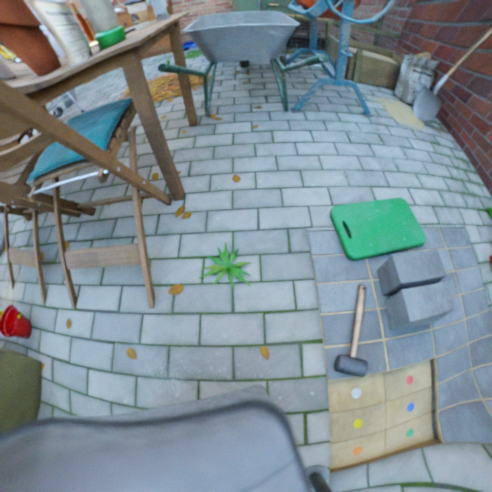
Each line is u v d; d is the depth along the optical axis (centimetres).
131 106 74.8
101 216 107.9
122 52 48.0
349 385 72.3
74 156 58.2
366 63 147.6
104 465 6.2
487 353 63.9
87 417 28.6
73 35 39.3
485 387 58.4
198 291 87.5
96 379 72.0
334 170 113.8
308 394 68.8
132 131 73.2
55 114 180.7
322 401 67.2
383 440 59.9
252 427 12.8
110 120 64.7
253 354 76.0
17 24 40.3
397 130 131.9
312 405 66.9
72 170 60.8
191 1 188.1
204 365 74.9
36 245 81.5
